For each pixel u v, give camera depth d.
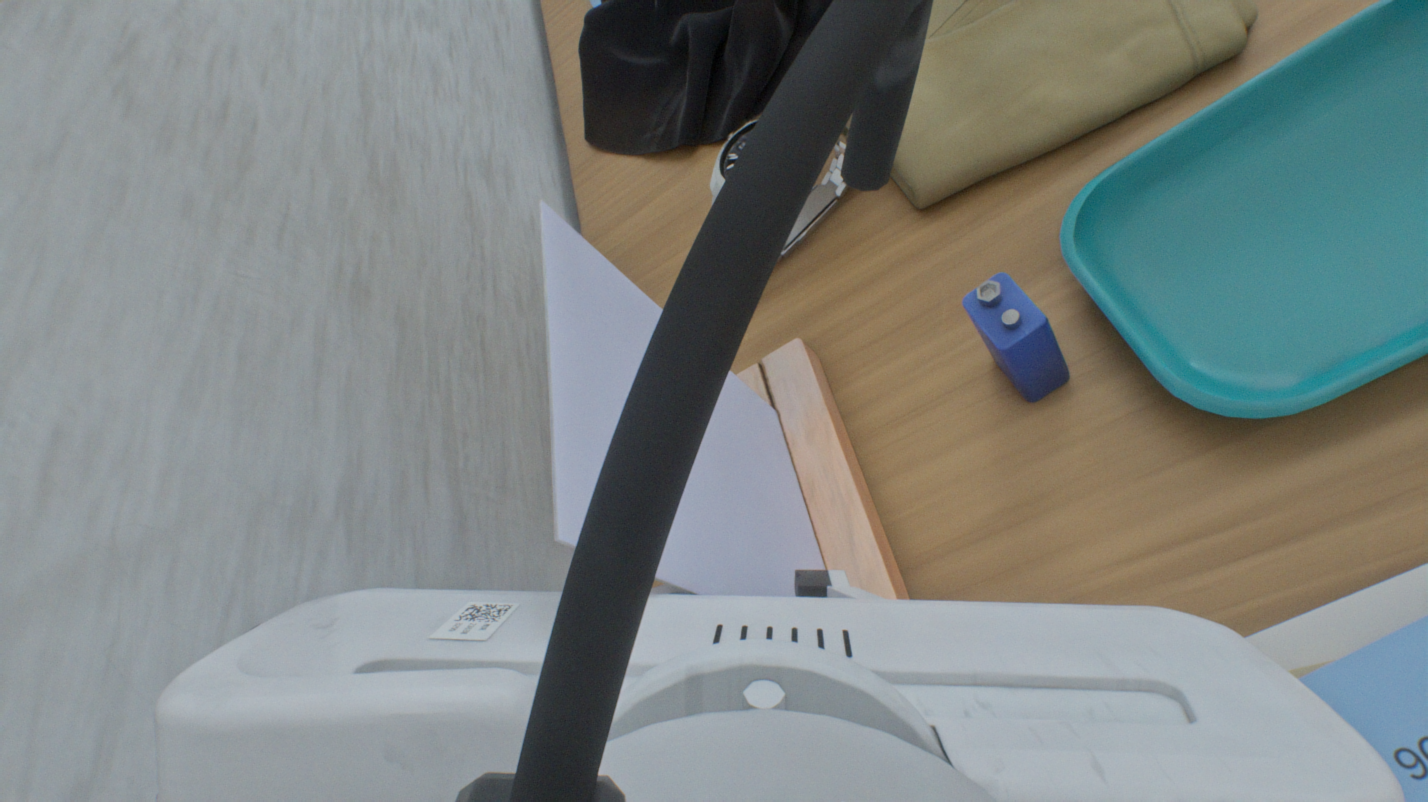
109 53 0.244
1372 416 0.220
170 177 0.241
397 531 0.252
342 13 0.377
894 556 0.279
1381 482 0.213
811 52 0.051
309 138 0.309
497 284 0.380
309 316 0.264
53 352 0.187
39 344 0.185
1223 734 0.115
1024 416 0.273
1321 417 0.226
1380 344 0.220
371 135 0.348
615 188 0.461
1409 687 0.186
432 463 0.281
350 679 0.109
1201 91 0.286
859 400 0.312
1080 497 0.253
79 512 0.175
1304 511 0.220
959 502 0.274
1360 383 0.207
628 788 0.071
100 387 0.193
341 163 0.319
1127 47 0.293
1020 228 0.304
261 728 0.103
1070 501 0.254
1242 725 0.118
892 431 0.299
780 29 0.403
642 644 0.144
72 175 0.213
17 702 0.151
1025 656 0.141
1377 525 0.210
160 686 0.173
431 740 0.102
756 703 0.127
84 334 0.195
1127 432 0.253
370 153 0.341
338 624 0.150
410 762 0.102
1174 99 0.290
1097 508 0.249
